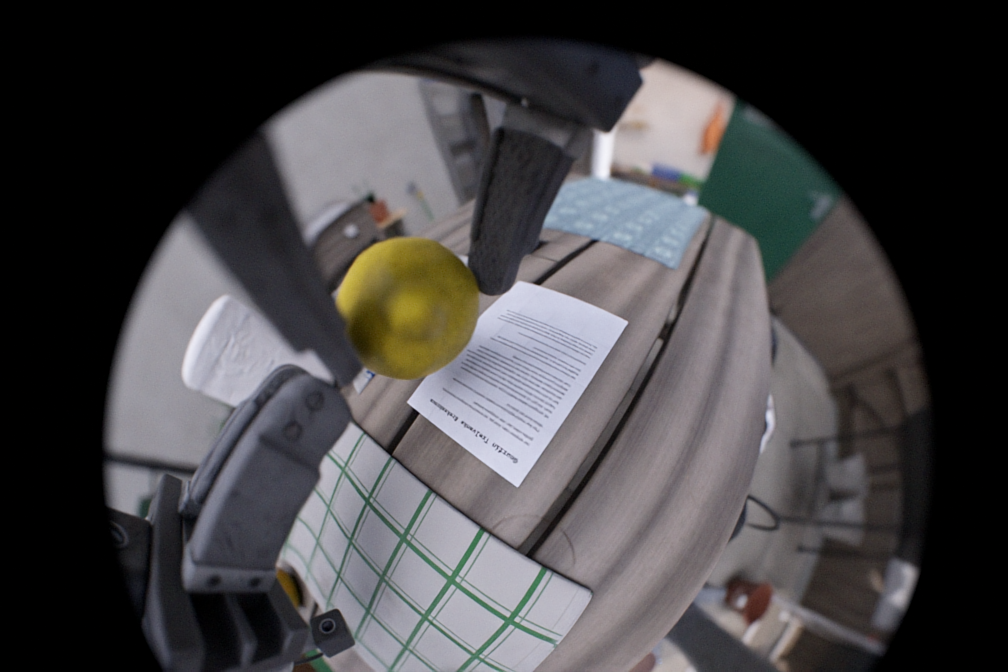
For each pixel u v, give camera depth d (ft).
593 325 0.472
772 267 1.473
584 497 0.398
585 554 0.375
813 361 2.095
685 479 0.369
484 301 0.549
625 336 0.455
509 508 0.416
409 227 3.088
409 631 0.367
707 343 0.417
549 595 0.349
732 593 1.737
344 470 0.483
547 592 0.351
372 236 1.946
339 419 0.181
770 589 1.306
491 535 0.398
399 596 0.390
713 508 0.343
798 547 1.623
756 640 1.436
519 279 0.553
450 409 0.479
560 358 0.464
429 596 0.381
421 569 0.396
